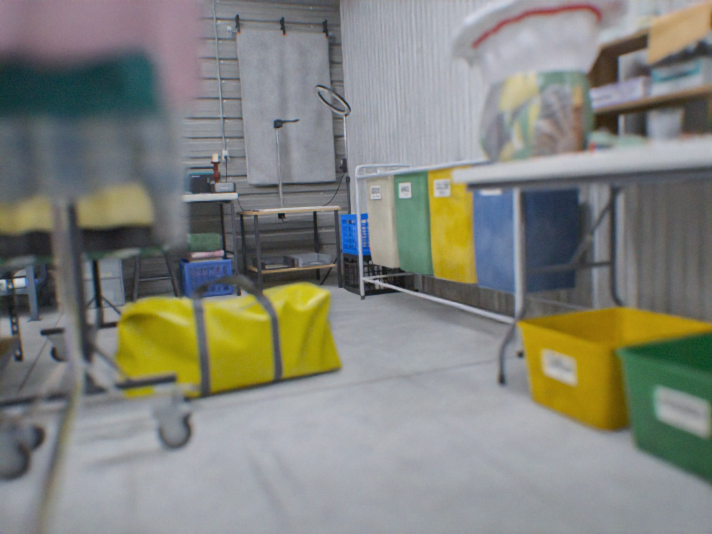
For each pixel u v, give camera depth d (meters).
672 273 2.244
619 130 2.354
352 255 4.162
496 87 1.948
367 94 4.723
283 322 2.205
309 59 4.962
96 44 0.692
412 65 3.979
